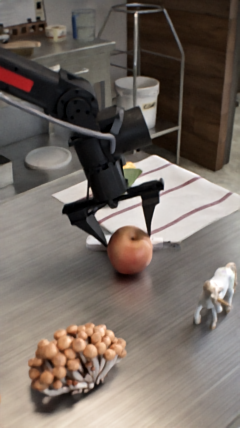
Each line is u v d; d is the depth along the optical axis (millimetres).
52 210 1009
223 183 2857
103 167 731
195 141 3003
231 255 865
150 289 799
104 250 886
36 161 2634
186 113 2963
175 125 2830
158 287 802
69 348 603
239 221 953
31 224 969
